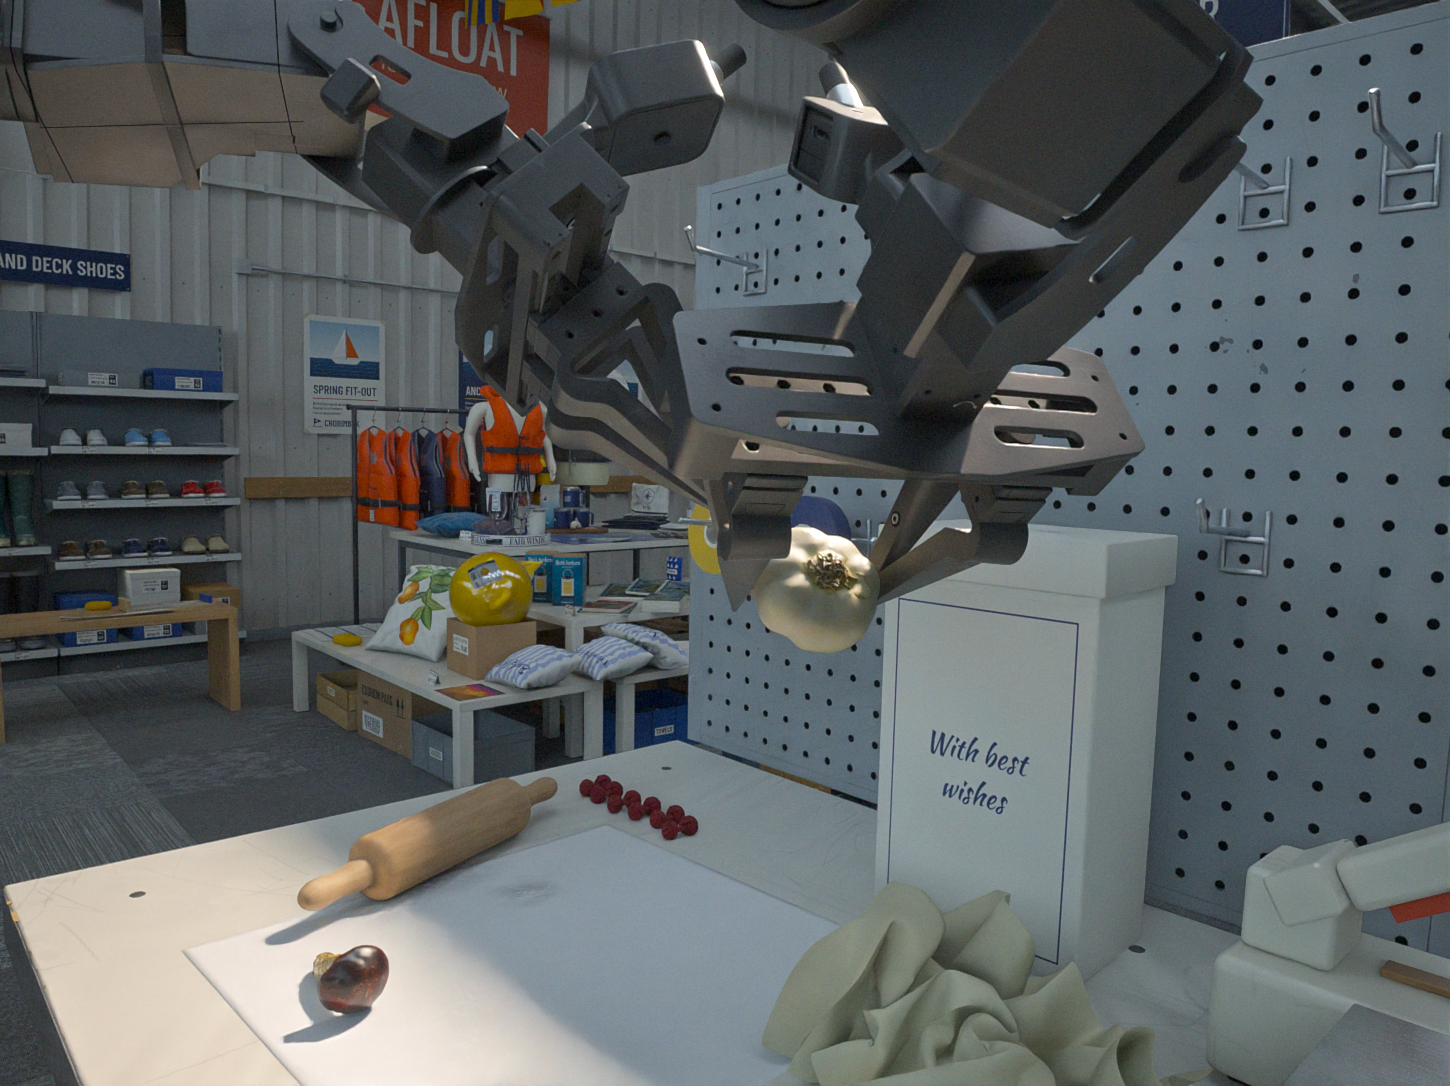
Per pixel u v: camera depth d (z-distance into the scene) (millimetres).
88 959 540
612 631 3847
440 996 518
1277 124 569
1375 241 536
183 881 642
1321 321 558
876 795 815
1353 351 547
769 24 159
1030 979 496
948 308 243
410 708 3781
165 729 4092
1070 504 678
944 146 145
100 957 542
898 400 290
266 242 5818
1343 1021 392
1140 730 568
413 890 641
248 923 589
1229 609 603
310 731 4130
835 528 751
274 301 5846
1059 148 157
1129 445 318
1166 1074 462
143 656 5197
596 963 556
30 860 2776
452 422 6698
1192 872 626
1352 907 443
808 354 297
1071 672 530
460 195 356
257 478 5845
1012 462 297
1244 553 596
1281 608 606
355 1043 473
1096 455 310
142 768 3598
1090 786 528
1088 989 538
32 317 5045
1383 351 536
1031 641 546
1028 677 548
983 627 566
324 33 341
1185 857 629
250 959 547
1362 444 546
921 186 238
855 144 309
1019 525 340
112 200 5272
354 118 337
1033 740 547
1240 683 626
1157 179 211
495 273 347
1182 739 628
